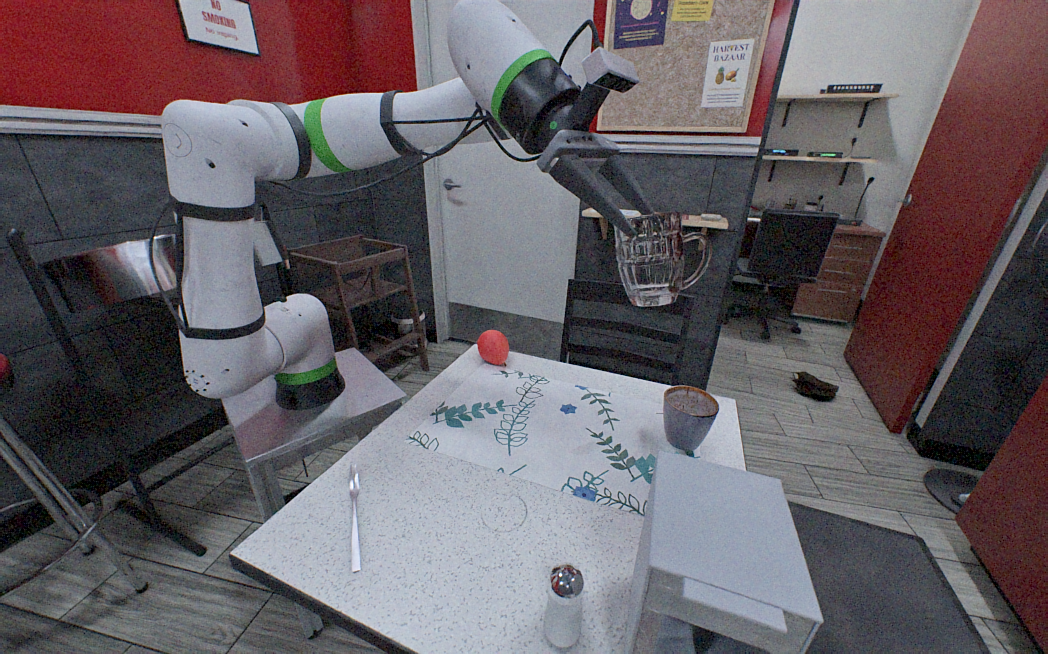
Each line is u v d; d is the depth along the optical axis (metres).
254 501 1.411
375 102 0.654
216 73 1.525
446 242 2.382
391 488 0.558
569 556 0.472
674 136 1.643
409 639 0.388
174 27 1.386
